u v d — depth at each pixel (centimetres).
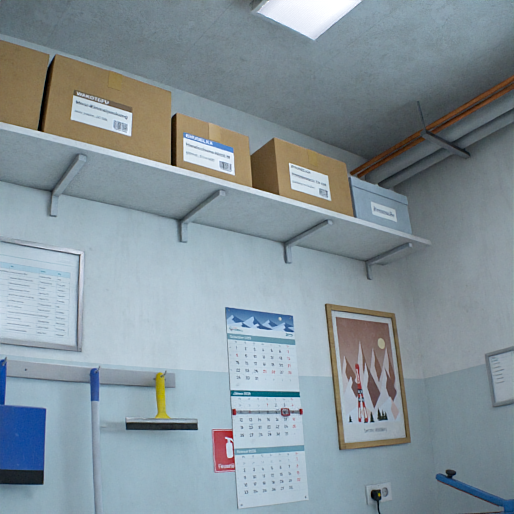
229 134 194.3
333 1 178.5
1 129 140.6
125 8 179.4
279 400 206.0
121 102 169.3
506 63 218.4
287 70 219.9
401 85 232.7
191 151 180.8
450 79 229.2
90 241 180.2
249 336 207.3
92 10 178.1
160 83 220.8
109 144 161.7
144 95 176.1
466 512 229.2
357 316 246.8
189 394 184.6
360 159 287.9
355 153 285.7
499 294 237.2
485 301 242.6
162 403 170.1
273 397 204.8
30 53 154.5
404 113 253.2
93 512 151.2
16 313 156.9
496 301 238.0
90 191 178.8
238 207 199.2
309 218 212.4
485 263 245.7
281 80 225.9
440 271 265.8
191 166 178.9
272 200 196.0
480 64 219.4
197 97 230.9
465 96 241.3
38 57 155.9
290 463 199.5
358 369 236.6
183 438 177.7
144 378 175.2
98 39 192.4
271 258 227.0
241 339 204.6
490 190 248.6
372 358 244.2
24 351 155.2
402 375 252.0
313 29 191.5
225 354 198.7
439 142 243.3
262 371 205.7
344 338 237.4
